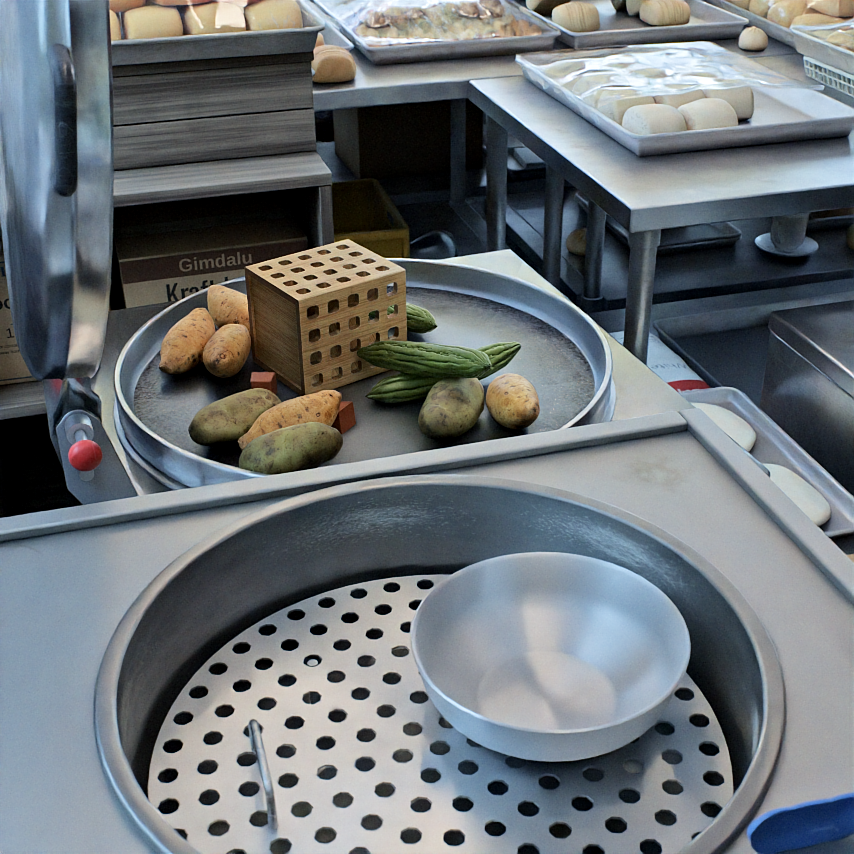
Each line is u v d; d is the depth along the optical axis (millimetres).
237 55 1798
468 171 3399
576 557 906
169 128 1843
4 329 1888
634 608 887
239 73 1832
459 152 3121
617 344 1497
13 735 733
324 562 972
